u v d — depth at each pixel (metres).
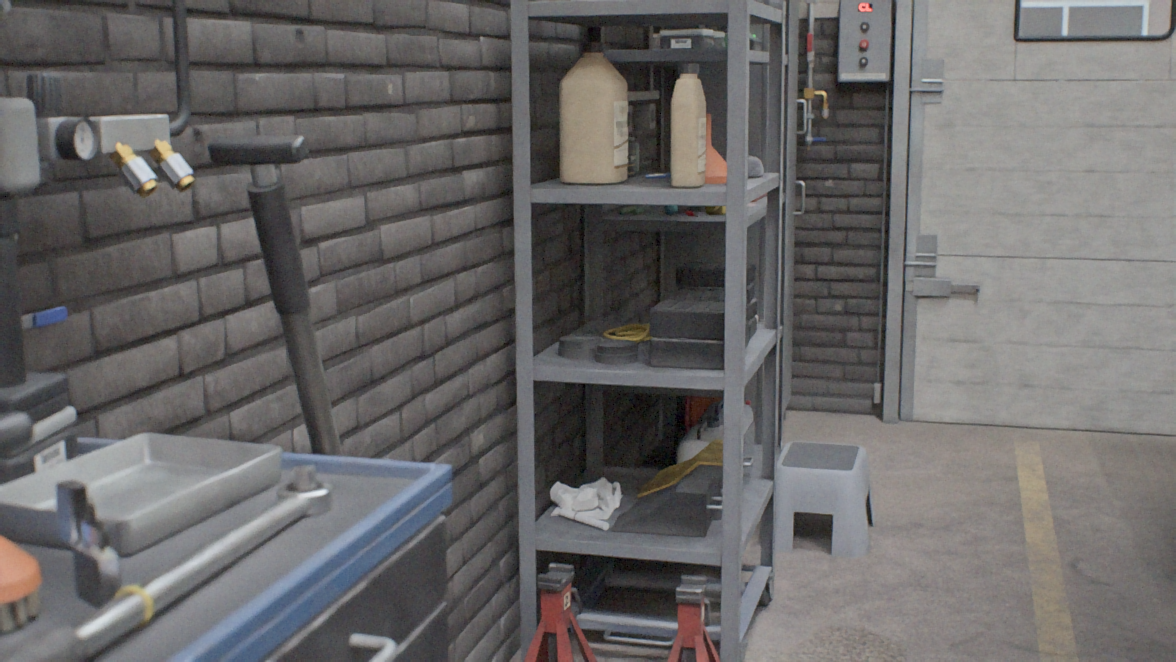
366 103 2.120
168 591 0.833
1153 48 4.539
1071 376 4.801
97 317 1.479
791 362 4.986
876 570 3.479
